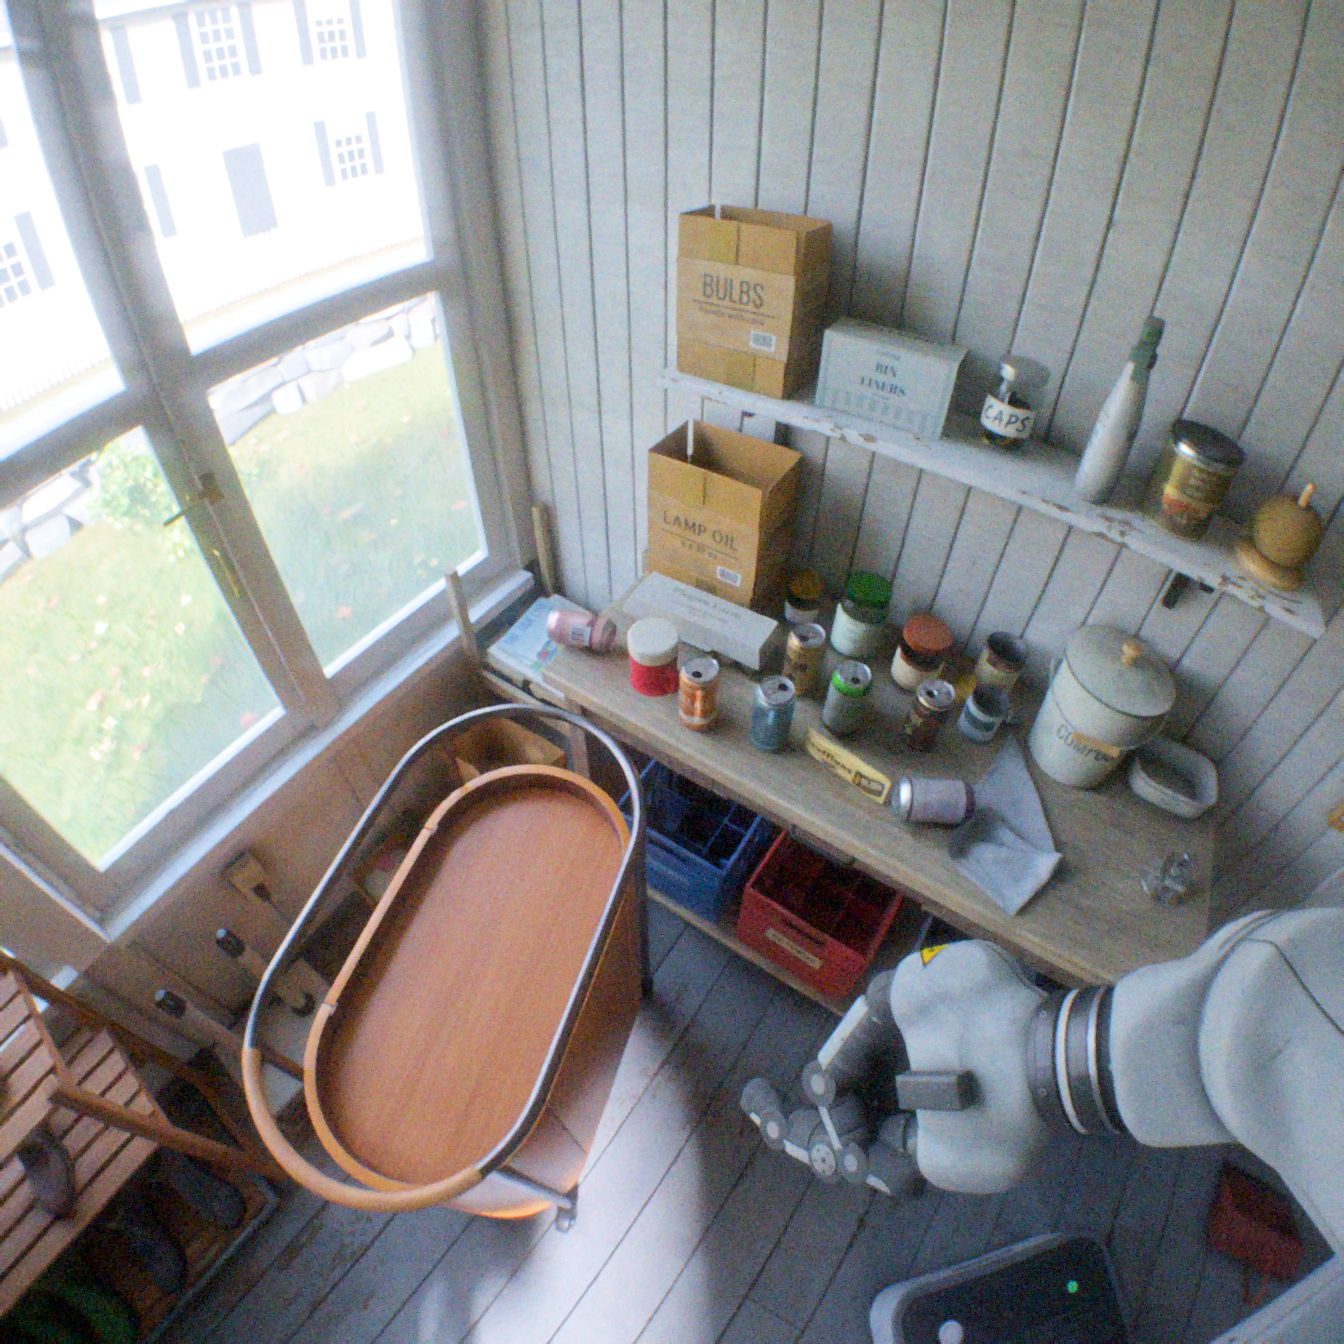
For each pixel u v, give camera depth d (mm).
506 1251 1220
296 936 822
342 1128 808
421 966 980
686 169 973
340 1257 1181
